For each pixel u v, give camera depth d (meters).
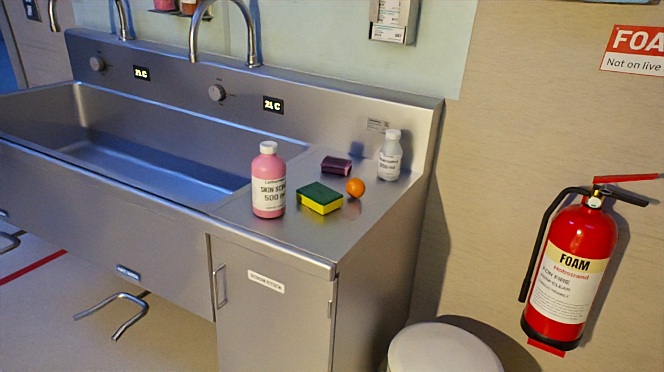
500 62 1.215
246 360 1.212
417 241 1.507
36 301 2.116
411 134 1.314
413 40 1.289
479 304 1.518
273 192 1.041
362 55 1.393
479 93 1.269
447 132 1.353
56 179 1.318
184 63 1.645
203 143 1.727
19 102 1.804
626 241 1.229
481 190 1.369
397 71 1.357
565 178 1.243
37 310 2.067
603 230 1.106
